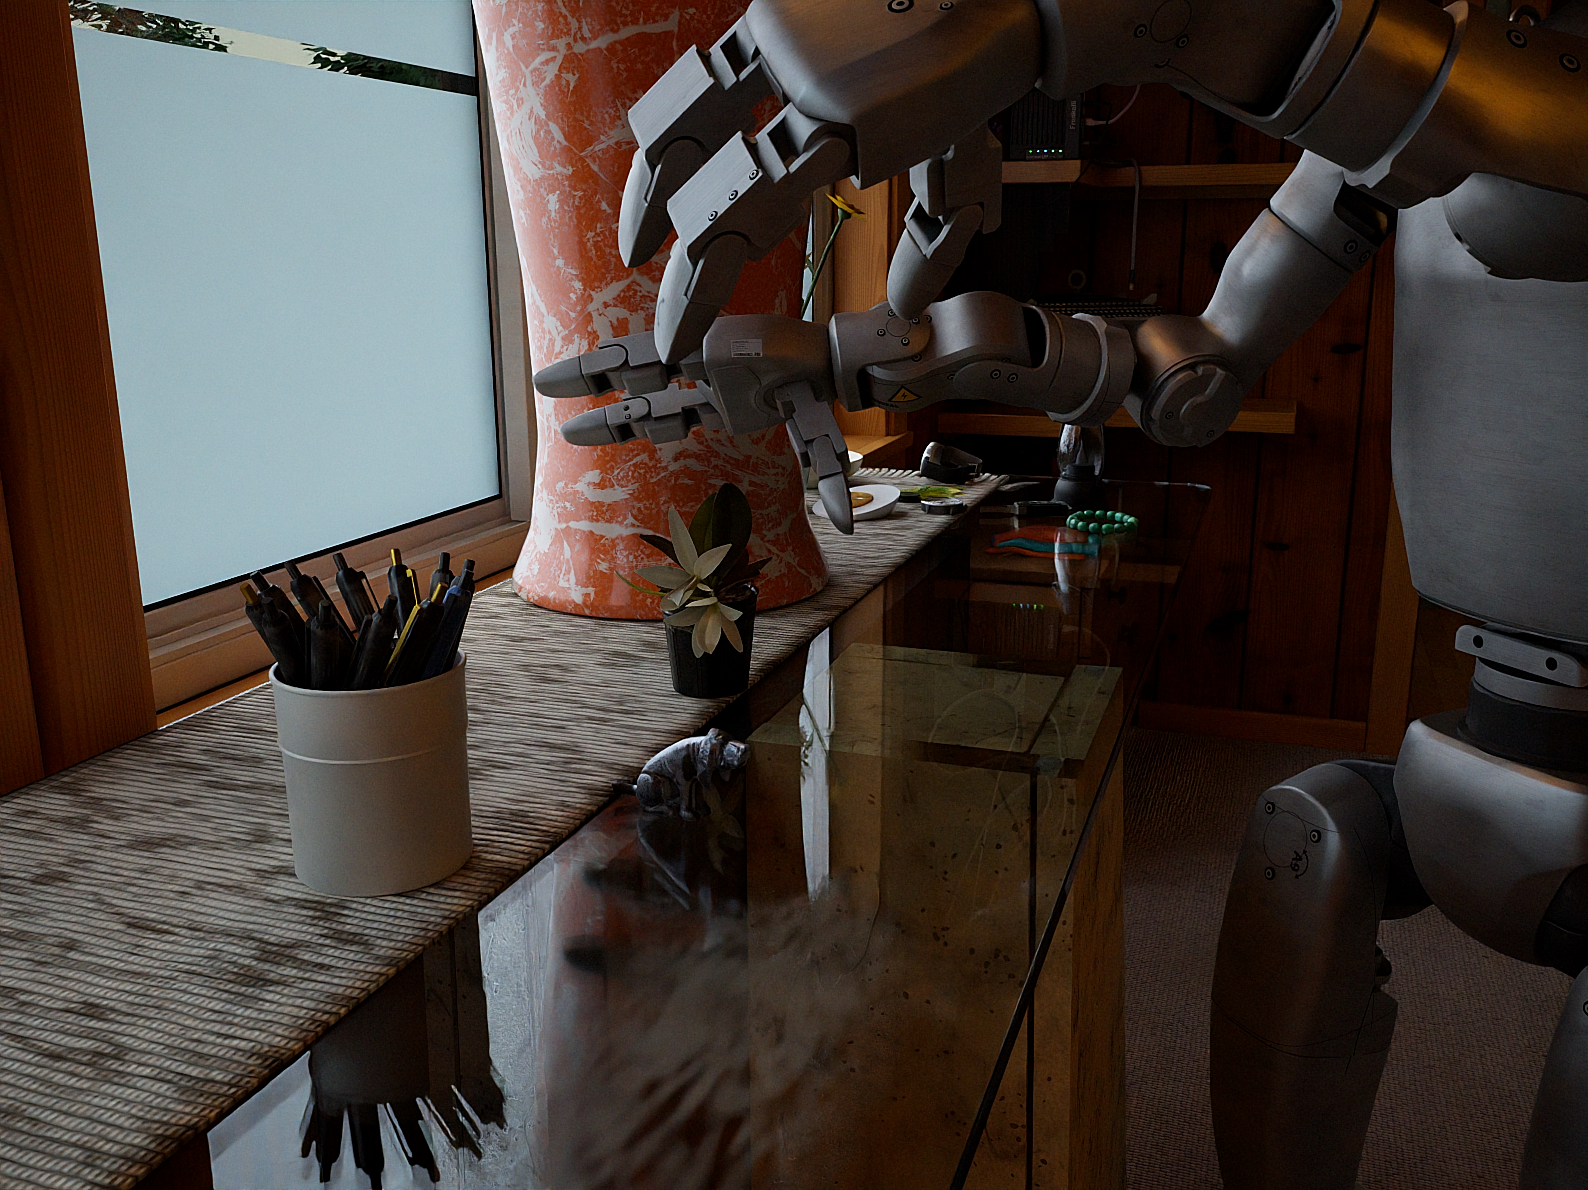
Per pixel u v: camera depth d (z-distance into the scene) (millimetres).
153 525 1002
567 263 968
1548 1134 683
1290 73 521
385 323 1238
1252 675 2945
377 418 1237
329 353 1169
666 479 992
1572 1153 670
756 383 817
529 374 1399
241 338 1070
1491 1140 1647
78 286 737
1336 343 2741
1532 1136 695
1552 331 654
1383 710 2857
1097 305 2630
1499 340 681
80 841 634
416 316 1280
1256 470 2849
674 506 995
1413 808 780
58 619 737
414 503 1300
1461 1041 1850
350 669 556
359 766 563
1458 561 731
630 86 910
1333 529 2824
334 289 1169
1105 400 838
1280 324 838
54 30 712
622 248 520
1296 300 828
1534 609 694
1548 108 465
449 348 1334
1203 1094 1737
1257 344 847
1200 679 2984
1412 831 782
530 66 930
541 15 910
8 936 547
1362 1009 853
